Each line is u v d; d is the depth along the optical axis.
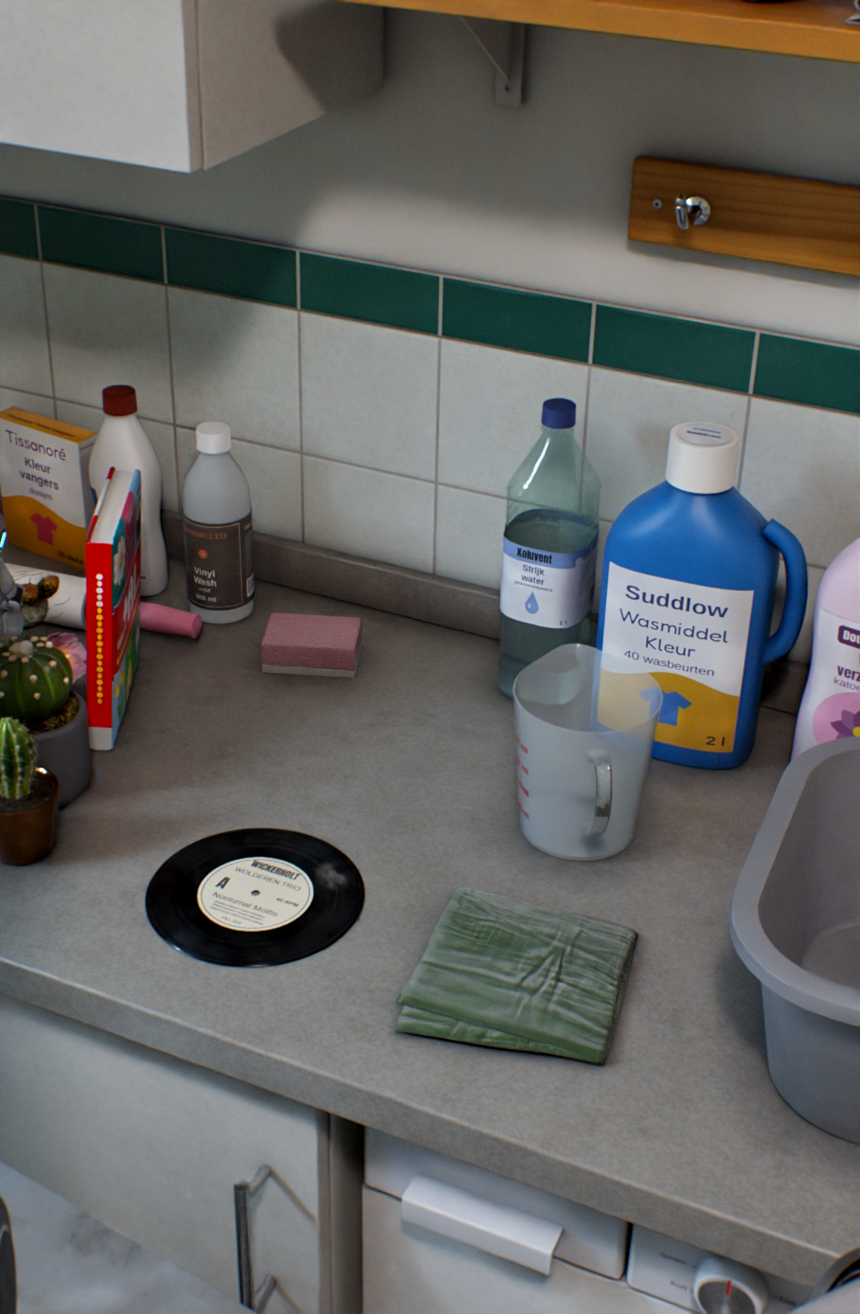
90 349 1.800
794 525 1.562
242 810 1.481
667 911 1.382
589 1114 1.193
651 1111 1.197
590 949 1.322
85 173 1.712
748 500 1.570
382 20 1.498
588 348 1.565
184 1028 1.259
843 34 1.112
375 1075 1.218
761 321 1.495
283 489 1.781
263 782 1.517
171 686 1.647
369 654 1.707
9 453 1.820
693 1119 1.192
